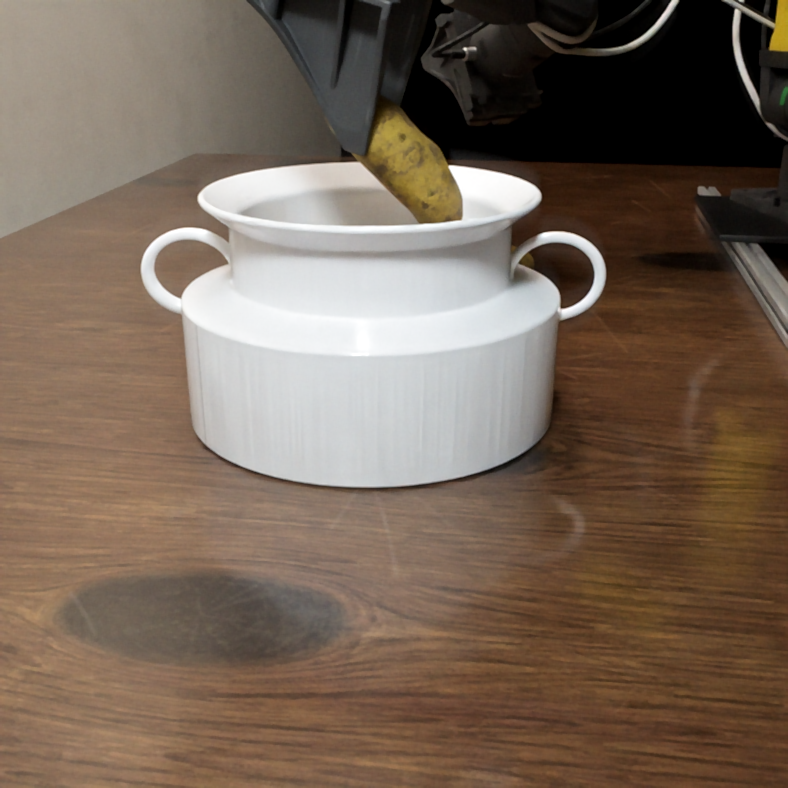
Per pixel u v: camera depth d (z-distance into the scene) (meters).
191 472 0.513
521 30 0.788
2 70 1.098
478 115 0.850
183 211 1.123
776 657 0.370
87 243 0.980
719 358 0.672
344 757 0.322
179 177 1.330
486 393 0.493
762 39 0.941
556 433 0.558
